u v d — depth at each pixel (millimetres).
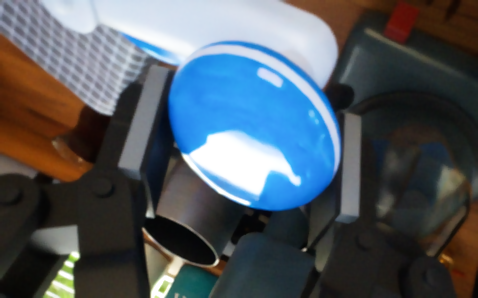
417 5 233
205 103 76
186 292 474
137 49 286
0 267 70
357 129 97
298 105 71
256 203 102
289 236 357
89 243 72
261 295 165
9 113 612
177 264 522
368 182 97
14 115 610
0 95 571
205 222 338
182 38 101
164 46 108
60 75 343
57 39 311
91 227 73
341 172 91
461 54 231
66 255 93
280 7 95
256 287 166
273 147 79
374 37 229
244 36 96
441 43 233
